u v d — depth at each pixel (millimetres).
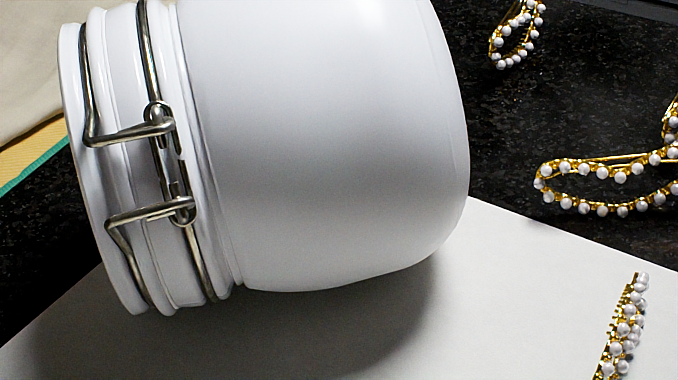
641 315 378
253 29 342
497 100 479
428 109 343
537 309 389
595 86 480
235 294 407
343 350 383
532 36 504
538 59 498
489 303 393
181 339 393
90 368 386
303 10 344
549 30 514
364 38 339
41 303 411
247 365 382
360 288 404
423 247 366
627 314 352
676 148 405
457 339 382
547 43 507
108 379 382
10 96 498
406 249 363
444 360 376
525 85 485
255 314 399
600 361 345
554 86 483
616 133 456
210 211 348
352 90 337
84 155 339
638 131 456
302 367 379
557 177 439
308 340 388
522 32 515
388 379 372
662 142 432
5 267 427
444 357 377
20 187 462
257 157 338
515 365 372
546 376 367
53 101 488
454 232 421
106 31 355
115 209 345
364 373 375
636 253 406
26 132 483
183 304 372
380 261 365
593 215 422
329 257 356
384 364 377
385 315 393
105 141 325
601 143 452
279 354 384
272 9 345
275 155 337
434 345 381
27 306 411
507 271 404
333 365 378
